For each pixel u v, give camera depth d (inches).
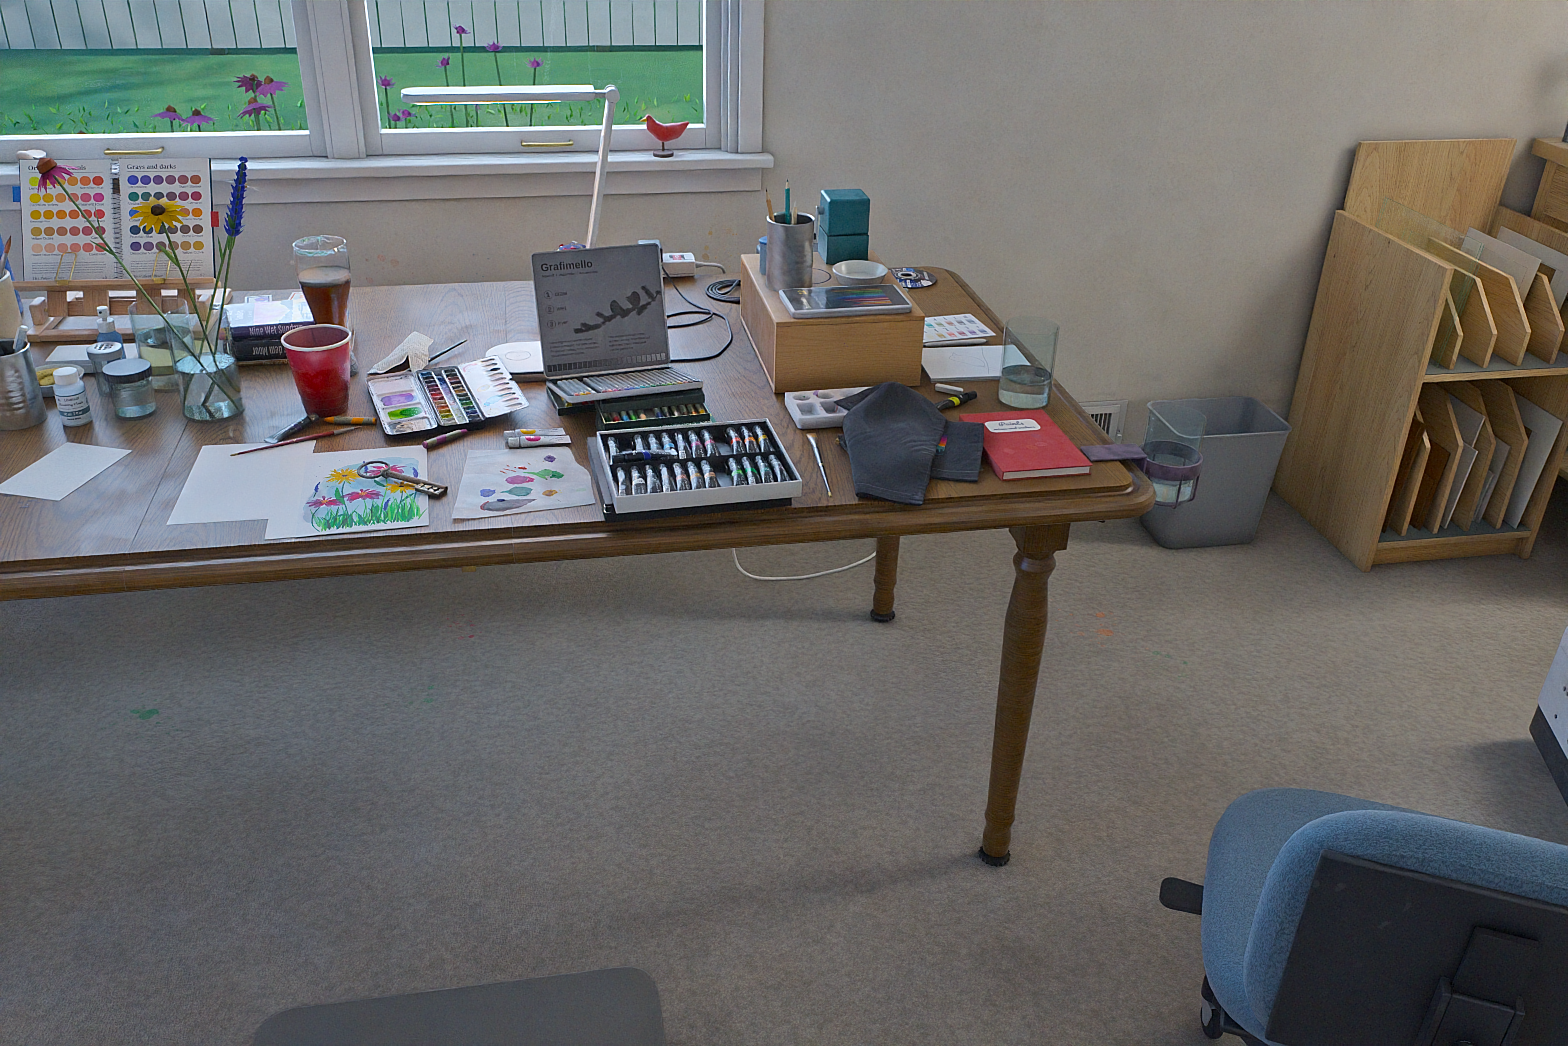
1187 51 115.21
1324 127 120.99
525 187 109.90
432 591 117.38
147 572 63.27
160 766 96.09
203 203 88.86
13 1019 76.56
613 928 83.72
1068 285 123.87
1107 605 118.17
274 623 112.40
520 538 66.71
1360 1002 49.84
